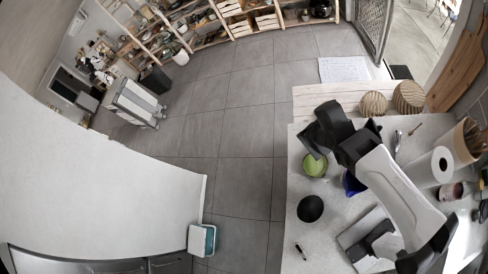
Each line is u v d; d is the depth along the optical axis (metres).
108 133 3.096
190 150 1.986
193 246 1.232
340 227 0.487
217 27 2.849
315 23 2.136
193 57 2.809
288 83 1.870
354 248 0.418
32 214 0.239
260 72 2.082
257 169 1.609
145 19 2.425
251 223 1.416
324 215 0.528
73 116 3.674
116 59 2.902
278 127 1.704
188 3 1.928
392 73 1.433
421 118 0.489
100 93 4.332
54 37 1.474
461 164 0.237
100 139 0.751
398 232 0.381
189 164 1.911
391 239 0.242
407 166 0.419
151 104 2.108
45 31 0.868
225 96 2.123
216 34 2.752
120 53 2.777
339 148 0.290
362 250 0.403
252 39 2.429
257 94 1.958
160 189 1.167
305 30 2.137
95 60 2.370
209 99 2.205
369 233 0.419
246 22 2.245
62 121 0.516
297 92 0.921
